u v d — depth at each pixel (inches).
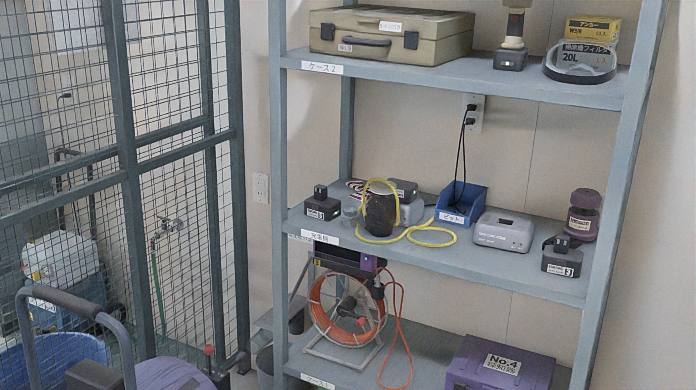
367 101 81.70
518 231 65.31
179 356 110.30
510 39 60.81
